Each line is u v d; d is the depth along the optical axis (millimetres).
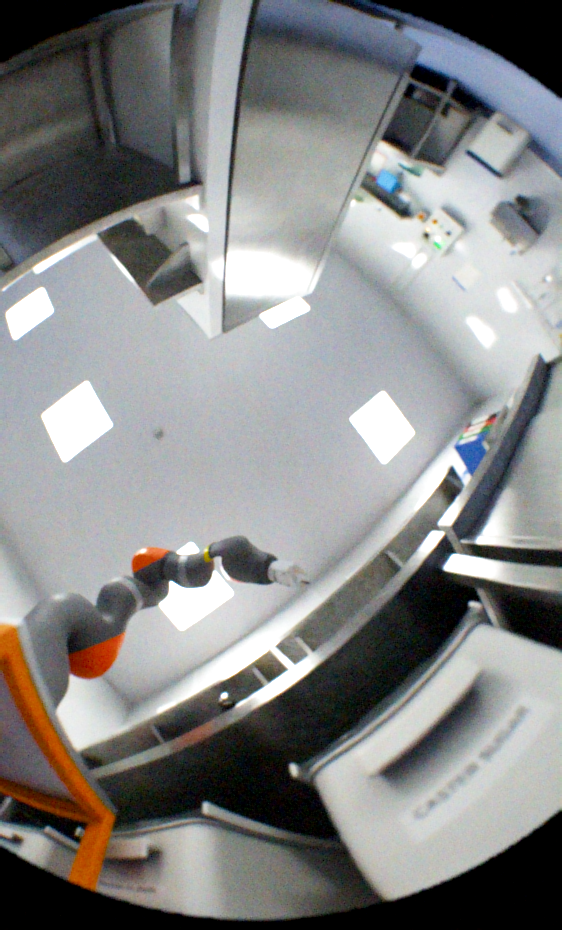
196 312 1342
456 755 102
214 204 644
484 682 154
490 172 822
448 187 1331
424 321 2701
